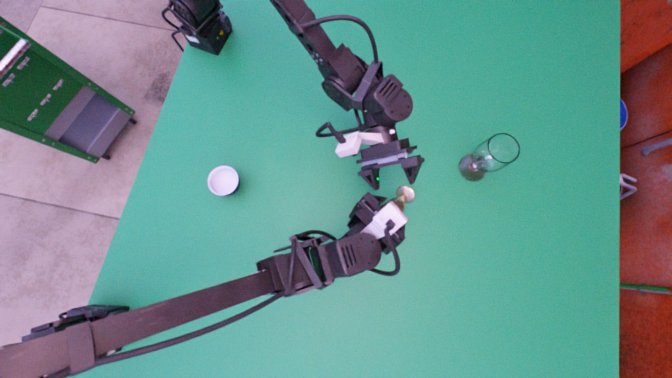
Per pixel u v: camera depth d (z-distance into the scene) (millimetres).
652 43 1232
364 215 527
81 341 274
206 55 838
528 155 771
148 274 705
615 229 728
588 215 736
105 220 1587
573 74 824
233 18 865
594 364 662
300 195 748
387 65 831
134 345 671
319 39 488
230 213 738
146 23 1864
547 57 836
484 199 745
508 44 846
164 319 326
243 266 709
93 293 696
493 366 661
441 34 853
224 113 798
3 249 1553
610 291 696
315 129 788
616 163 766
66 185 1630
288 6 448
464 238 724
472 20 864
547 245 720
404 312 686
